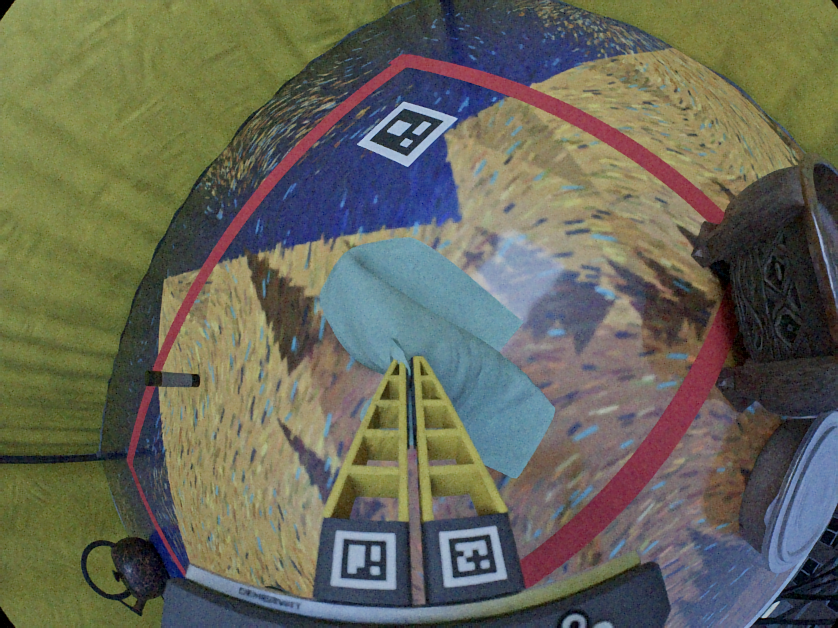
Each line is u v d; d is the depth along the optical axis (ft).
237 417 0.915
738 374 0.438
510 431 0.665
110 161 0.791
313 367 0.859
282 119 1.256
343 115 1.096
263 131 1.287
